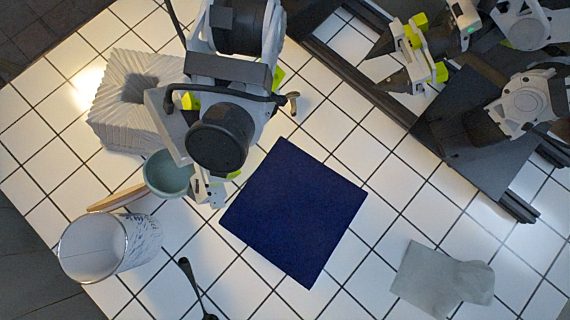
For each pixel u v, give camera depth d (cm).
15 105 58.0
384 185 54.4
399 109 55.7
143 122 46.6
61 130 56.7
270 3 23.5
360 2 61.6
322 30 63.1
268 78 23.9
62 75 59.8
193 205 53.2
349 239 51.9
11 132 56.5
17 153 55.4
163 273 50.1
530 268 50.9
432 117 53.1
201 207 53.1
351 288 49.8
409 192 54.1
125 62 49.4
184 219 52.5
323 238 51.2
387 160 55.7
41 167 54.8
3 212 63.6
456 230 52.4
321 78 60.1
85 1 162.6
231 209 52.4
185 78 49.1
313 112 58.1
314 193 53.3
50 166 54.8
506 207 52.3
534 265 51.0
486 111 46.1
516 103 40.4
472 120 50.2
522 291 49.9
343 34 62.9
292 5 59.2
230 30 23.6
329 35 62.8
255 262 50.7
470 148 51.6
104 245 48.3
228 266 50.5
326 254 50.6
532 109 38.8
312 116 57.9
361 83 56.5
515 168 51.8
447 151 51.4
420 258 50.4
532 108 38.7
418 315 48.8
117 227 51.3
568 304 124.5
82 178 54.3
